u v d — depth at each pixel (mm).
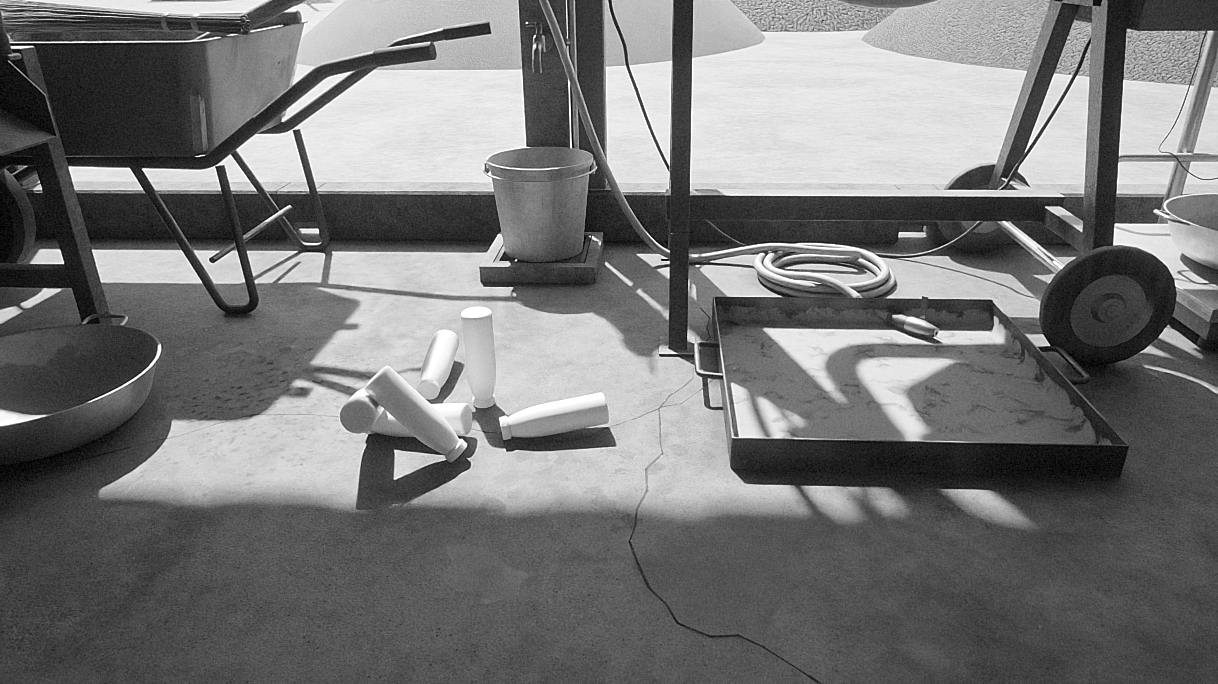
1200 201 2063
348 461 1416
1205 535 1212
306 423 1533
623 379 1677
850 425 1496
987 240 2322
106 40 2273
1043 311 1666
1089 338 1686
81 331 1671
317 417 1553
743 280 2176
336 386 1665
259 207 2492
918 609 1082
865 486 1332
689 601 1101
